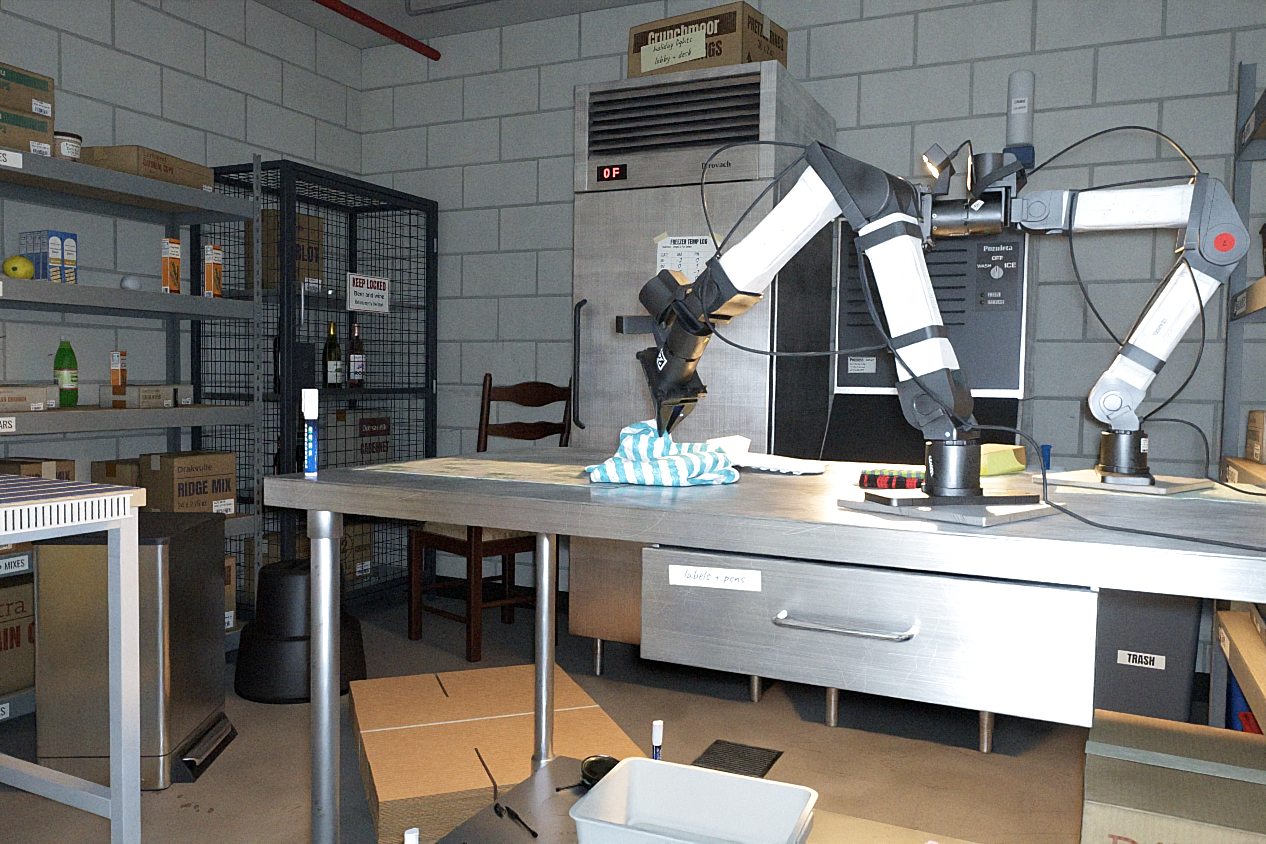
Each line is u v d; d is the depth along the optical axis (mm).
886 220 1141
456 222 4406
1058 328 3344
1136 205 1408
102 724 2369
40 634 2347
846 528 1024
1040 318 3367
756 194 2952
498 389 3388
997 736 2858
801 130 3174
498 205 4308
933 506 1084
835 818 1759
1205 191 1350
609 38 4039
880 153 3581
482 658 3553
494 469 1520
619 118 3176
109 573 1828
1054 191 1443
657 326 1436
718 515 1087
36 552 2338
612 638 3224
